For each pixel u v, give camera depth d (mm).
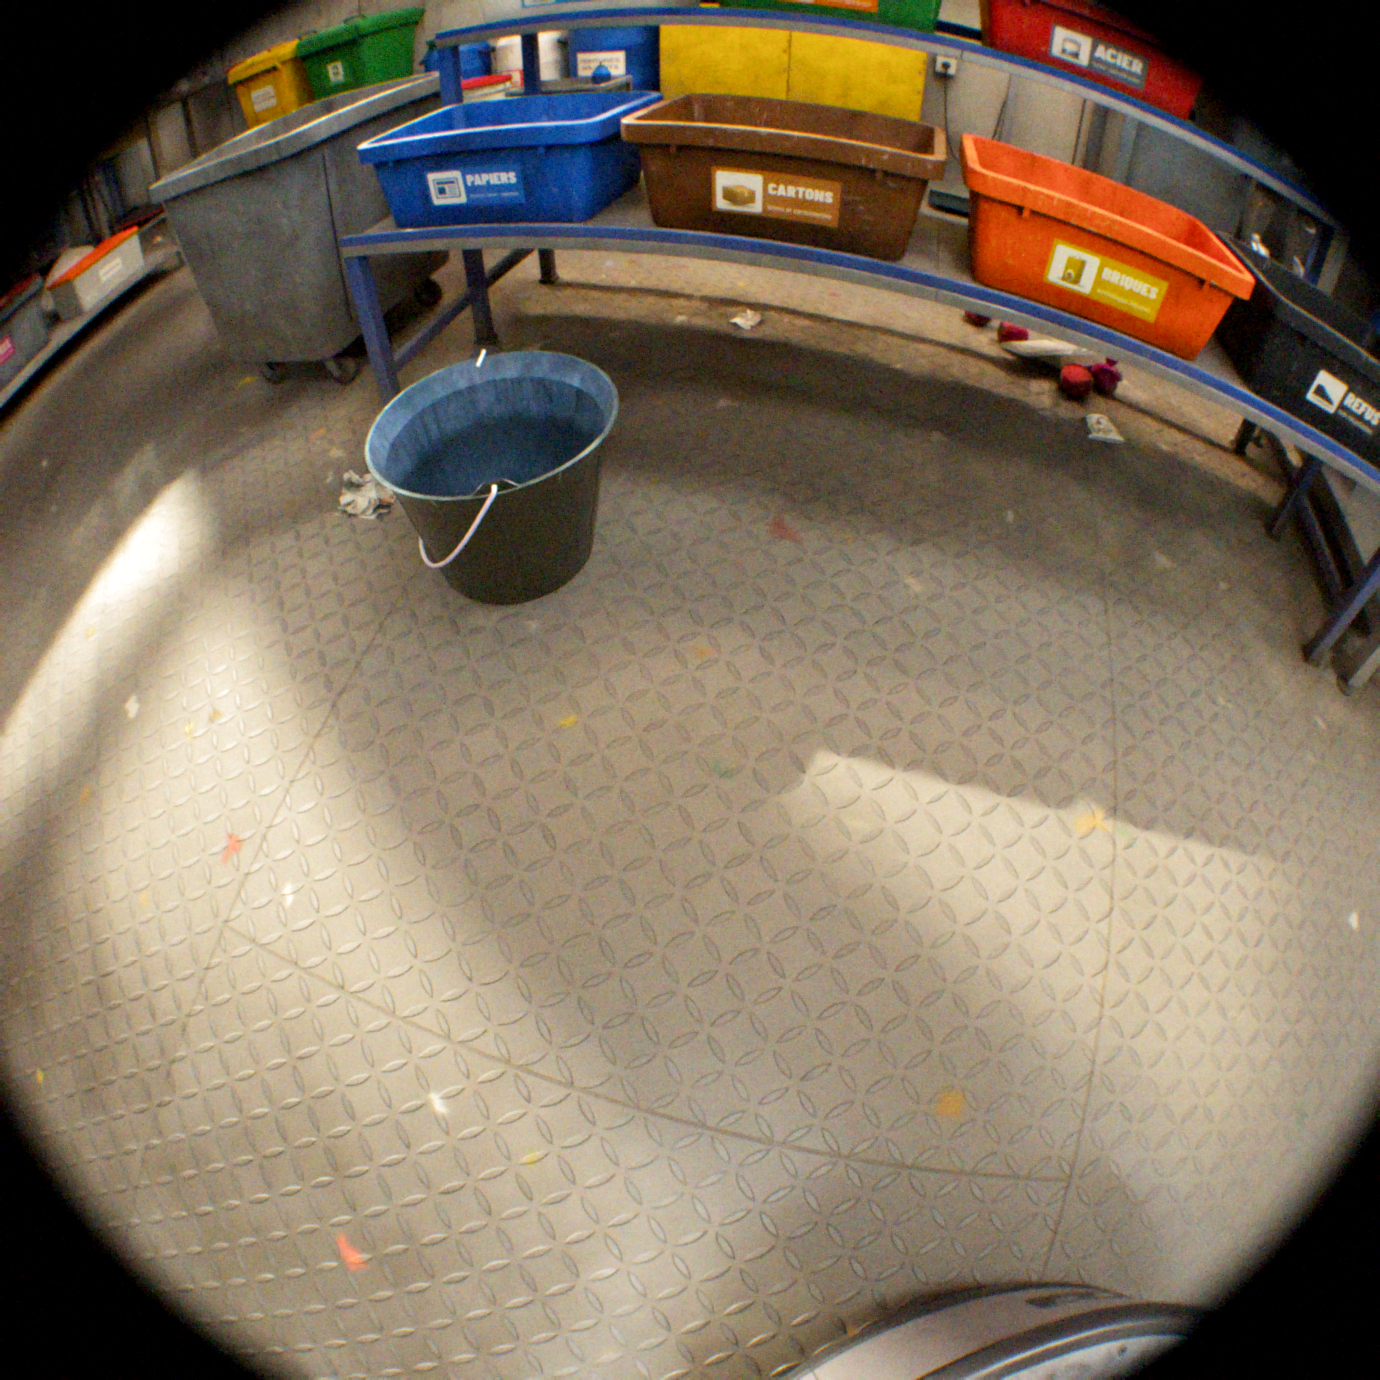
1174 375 710
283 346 1187
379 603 995
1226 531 1134
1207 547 1102
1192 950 712
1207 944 714
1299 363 625
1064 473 1184
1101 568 1053
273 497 1139
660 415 1229
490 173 792
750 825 819
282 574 1032
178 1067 618
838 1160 614
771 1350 492
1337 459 662
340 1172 581
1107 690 922
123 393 1472
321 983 700
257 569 1041
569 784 845
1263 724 891
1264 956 693
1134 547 1086
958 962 727
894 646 957
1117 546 1084
